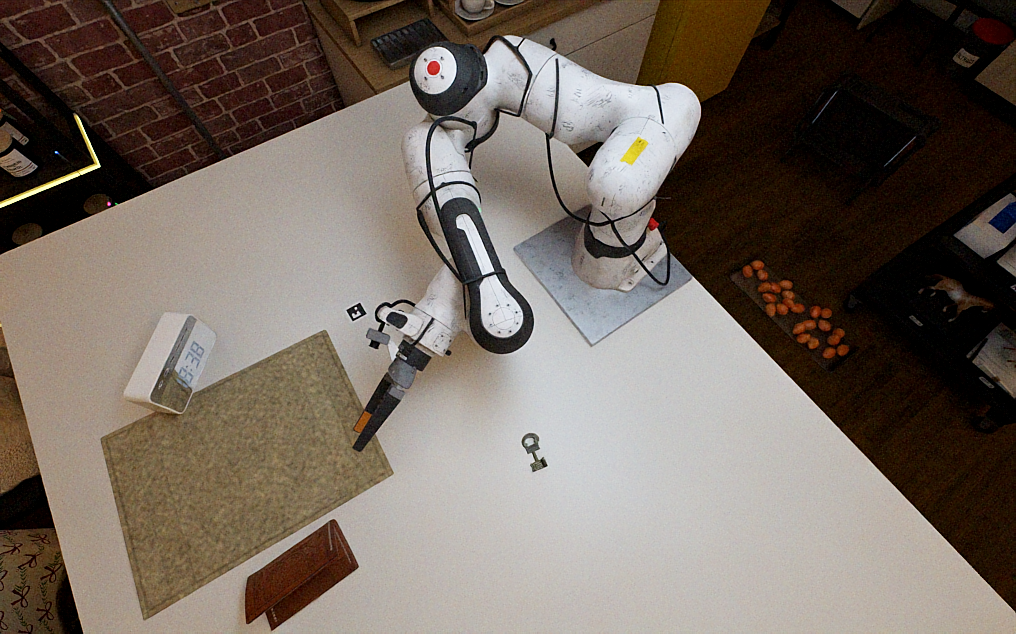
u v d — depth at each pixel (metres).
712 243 2.118
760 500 0.832
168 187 1.086
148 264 0.998
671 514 0.818
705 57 2.106
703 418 0.892
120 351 0.915
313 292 0.981
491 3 1.407
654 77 2.096
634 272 0.962
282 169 1.118
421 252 1.030
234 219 1.053
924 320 1.745
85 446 0.838
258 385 0.890
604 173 0.641
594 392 0.907
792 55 2.684
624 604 0.759
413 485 0.826
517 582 0.768
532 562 0.781
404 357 0.733
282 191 1.090
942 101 2.557
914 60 2.696
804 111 2.494
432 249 1.035
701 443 0.872
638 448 0.865
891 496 0.842
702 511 0.822
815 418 0.898
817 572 0.787
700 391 0.914
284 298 0.974
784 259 2.093
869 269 2.083
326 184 1.102
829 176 2.306
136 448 0.835
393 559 0.777
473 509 0.813
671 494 0.832
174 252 1.013
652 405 0.900
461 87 0.672
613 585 0.770
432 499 0.818
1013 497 1.688
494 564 0.778
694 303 0.996
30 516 1.571
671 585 0.772
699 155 2.340
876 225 2.187
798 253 2.108
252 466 0.828
